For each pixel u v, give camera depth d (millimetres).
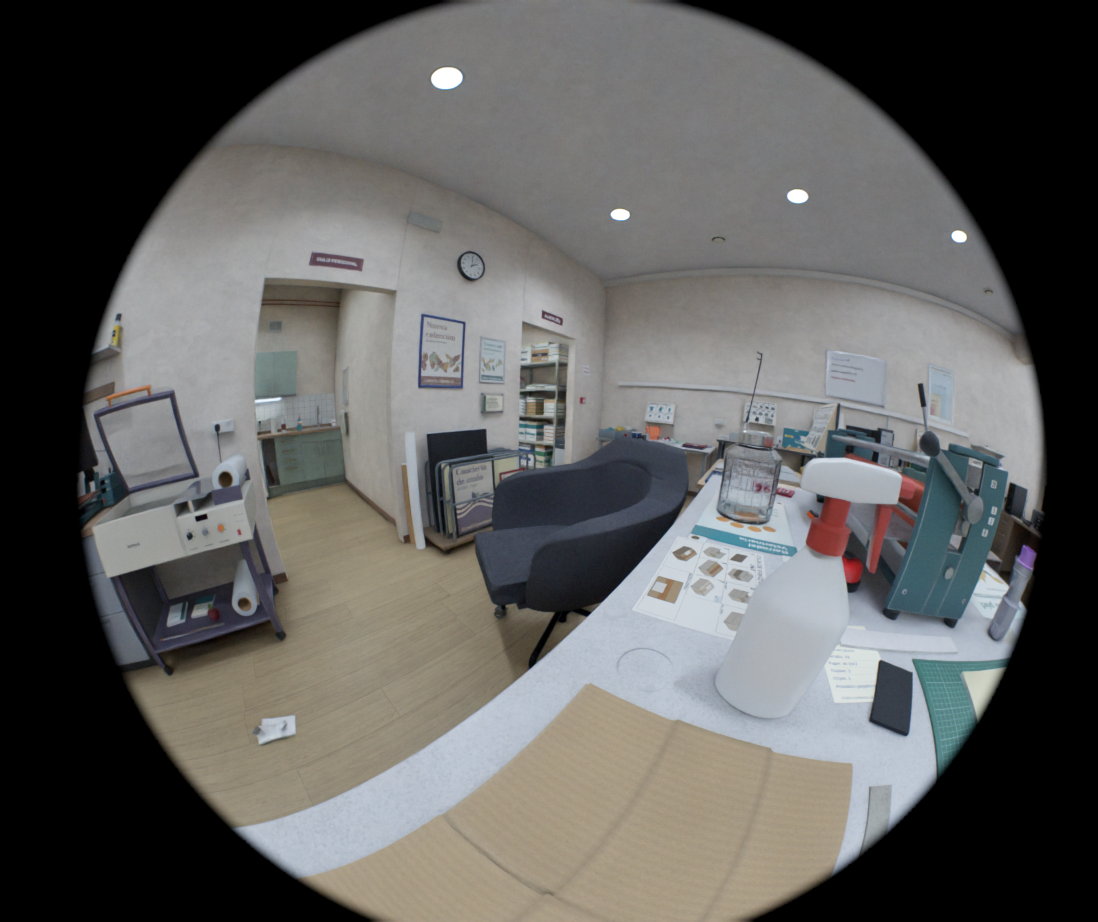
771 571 422
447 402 2399
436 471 2170
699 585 403
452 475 2167
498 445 2983
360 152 965
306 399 3444
